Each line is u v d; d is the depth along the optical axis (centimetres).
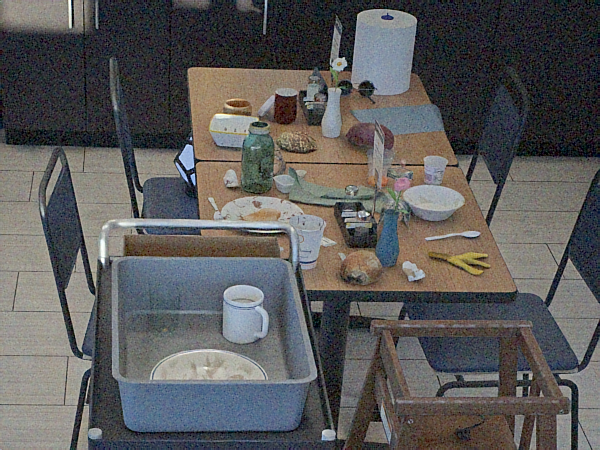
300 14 554.4
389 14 443.5
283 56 563.4
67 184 371.0
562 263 394.7
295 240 313.9
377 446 406.6
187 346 285.7
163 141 589.9
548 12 560.5
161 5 548.9
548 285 505.4
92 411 264.0
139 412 256.4
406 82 446.0
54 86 564.4
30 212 534.0
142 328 290.9
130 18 551.0
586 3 559.6
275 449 257.0
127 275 292.1
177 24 553.5
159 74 564.3
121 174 567.6
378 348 327.7
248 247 309.0
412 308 391.0
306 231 334.8
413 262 348.2
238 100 420.2
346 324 380.1
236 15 553.0
